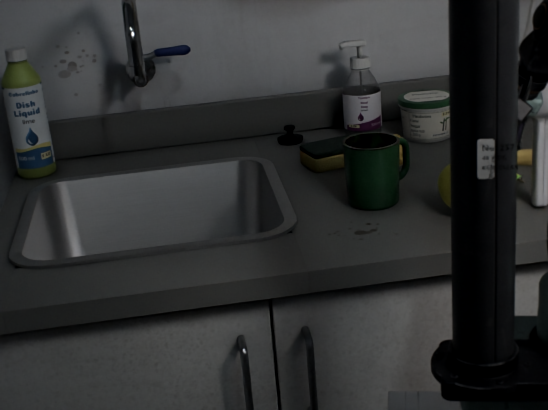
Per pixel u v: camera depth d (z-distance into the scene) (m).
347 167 1.300
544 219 1.225
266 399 1.222
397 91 1.685
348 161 1.293
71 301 1.115
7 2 1.570
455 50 0.697
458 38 0.691
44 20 1.589
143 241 1.568
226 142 1.663
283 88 1.686
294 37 1.655
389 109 1.695
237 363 1.197
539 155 1.231
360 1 1.648
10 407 1.177
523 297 1.219
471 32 0.681
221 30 1.634
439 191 1.262
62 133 1.631
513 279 0.764
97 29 1.606
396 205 1.315
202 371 1.195
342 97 1.675
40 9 1.581
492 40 0.680
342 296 1.183
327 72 1.686
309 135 1.661
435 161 1.475
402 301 1.197
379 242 1.201
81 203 1.537
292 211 1.315
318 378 1.221
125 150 1.657
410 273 1.158
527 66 1.094
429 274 1.162
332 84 1.695
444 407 1.078
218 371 1.198
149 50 1.630
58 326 1.121
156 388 1.195
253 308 1.172
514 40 0.688
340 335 1.203
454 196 0.744
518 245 1.164
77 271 1.195
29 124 1.527
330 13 1.649
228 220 1.576
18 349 1.150
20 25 1.586
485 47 0.682
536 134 1.224
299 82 1.686
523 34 1.709
